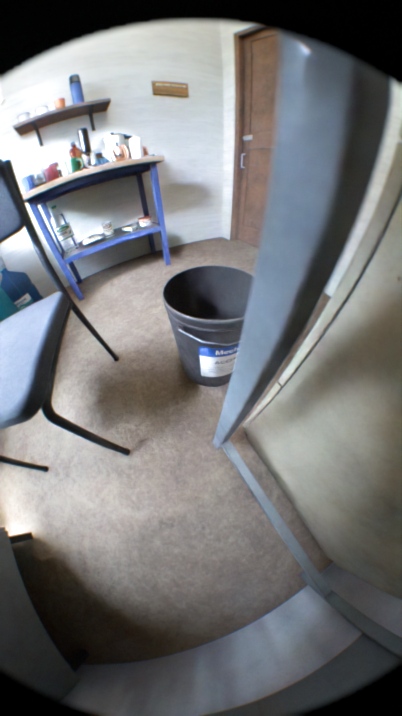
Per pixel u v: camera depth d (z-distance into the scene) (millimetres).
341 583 212
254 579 321
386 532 124
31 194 434
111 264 1390
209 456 547
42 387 237
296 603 235
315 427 230
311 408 224
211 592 307
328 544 293
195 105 509
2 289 712
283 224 50
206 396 665
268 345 98
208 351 473
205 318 710
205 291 603
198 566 358
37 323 296
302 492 343
